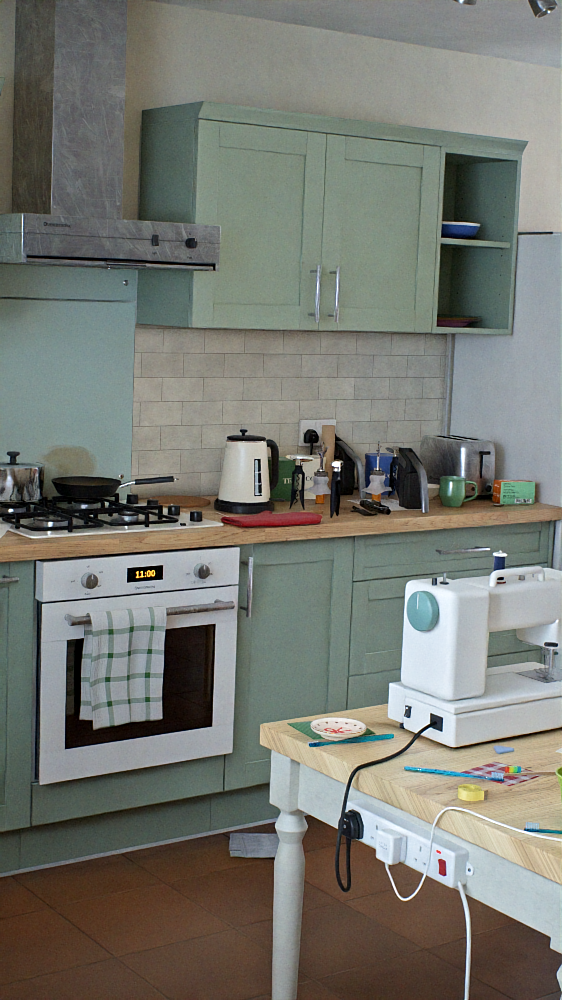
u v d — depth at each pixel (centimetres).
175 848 427.1
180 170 434.4
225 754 430.1
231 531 415.9
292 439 499.2
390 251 472.0
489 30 474.8
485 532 476.1
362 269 466.7
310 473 483.9
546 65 540.7
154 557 402.6
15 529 399.7
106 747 402.1
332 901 394.1
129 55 447.1
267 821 450.0
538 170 546.7
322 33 485.2
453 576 470.9
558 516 488.1
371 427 517.5
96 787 406.9
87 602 392.8
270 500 455.2
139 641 395.5
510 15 448.0
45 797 398.3
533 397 500.3
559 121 549.4
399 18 460.6
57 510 426.2
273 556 430.2
